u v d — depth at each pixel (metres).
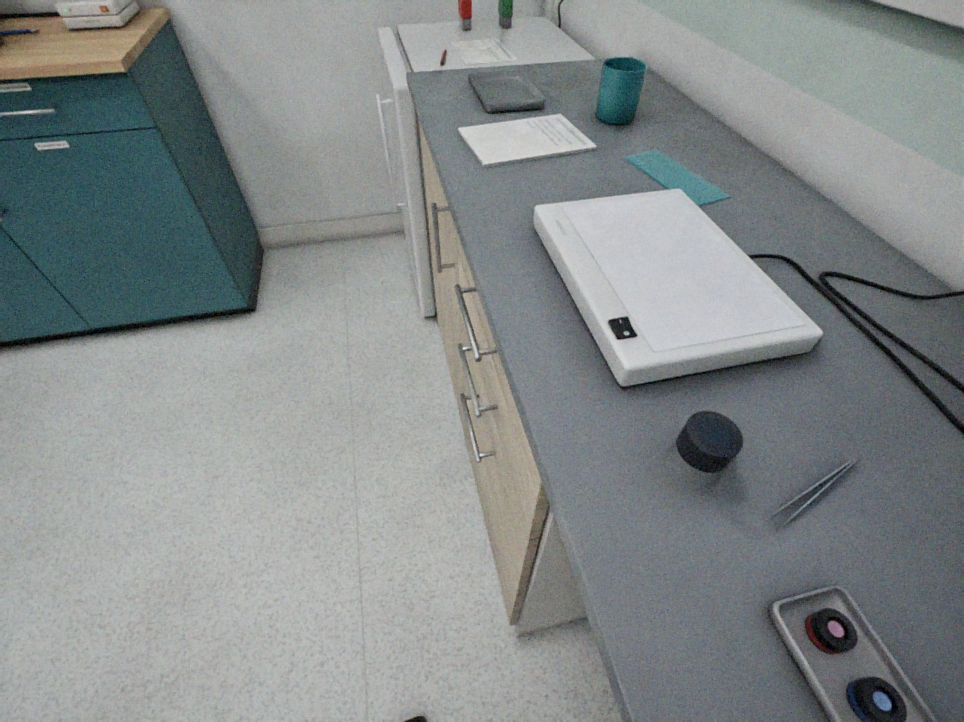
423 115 0.912
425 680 1.048
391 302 1.887
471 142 0.820
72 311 1.595
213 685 1.039
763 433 0.433
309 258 2.077
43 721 0.996
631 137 0.852
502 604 1.152
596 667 1.066
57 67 1.100
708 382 0.472
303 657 1.076
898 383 0.473
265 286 1.948
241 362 1.670
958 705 0.298
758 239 0.640
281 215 2.041
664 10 1.032
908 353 0.501
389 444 1.450
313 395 1.574
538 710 1.013
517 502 0.681
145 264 1.530
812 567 0.354
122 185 1.339
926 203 0.596
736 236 0.644
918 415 0.447
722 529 0.373
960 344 0.510
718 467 0.370
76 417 1.509
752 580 0.347
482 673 1.057
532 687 1.041
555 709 1.015
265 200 1.977
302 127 1.800
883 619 0.331
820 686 0.295
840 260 0.609
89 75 1.140
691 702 0.298
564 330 0.520
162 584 1.178
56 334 1.725
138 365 1.657
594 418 0.443
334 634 1.107
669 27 1.025
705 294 0.508
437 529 1.275
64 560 1.215
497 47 1.361
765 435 0.431
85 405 1.541
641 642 0.320
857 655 0.313
